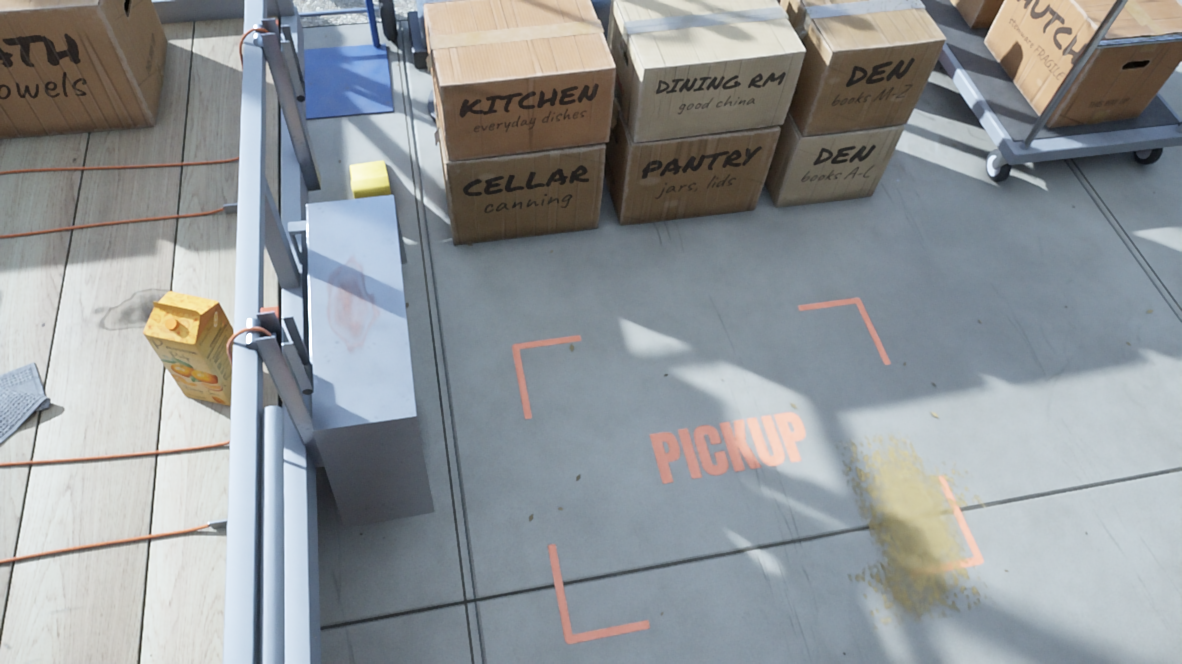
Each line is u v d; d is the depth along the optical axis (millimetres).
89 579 1331
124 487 1420
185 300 1394
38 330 1584
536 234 2368
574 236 2383
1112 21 2089
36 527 1373
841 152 2343
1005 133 2486
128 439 1470
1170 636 1835
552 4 2085
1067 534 1957
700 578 1848
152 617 1304
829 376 2166
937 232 2472
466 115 1974
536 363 2137
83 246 1701
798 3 2171
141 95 1830
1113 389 2194
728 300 2286
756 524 1926
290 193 1816
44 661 1260
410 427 1434
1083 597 1874
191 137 1891
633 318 2234
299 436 1454
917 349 2230
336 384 1442
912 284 2355
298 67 1723
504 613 1781
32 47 1688
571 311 2235
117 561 1350
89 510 1394
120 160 1839
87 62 1739
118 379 1535
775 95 2130
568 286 2281
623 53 2298
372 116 2611
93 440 1465
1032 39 2509
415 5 2940
